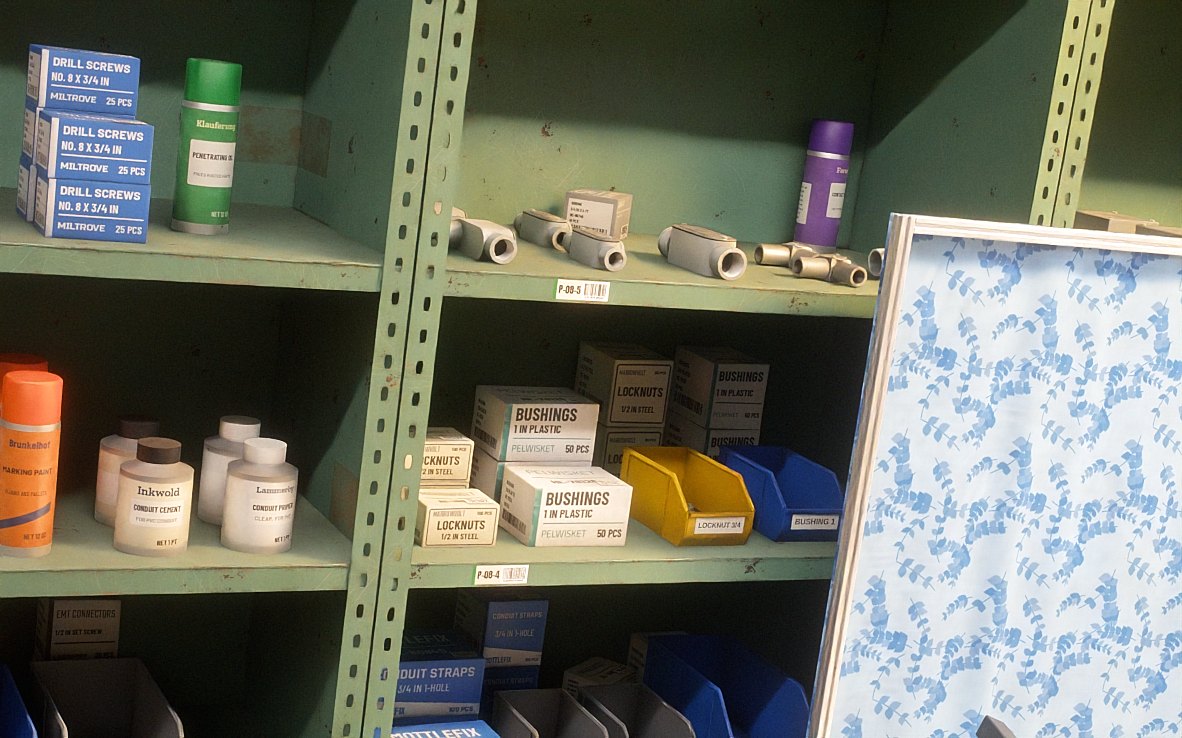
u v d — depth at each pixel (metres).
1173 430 2.558
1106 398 2.502
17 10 2.316
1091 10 2.468
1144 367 2.510
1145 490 2.560
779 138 2.836
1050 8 2.529
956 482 2.422
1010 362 2.421
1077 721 2.610
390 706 2.255
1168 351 2.520
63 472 2.415
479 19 2.582
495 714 2.590
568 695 2.615
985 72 2.649
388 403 2.161
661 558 2.383
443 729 2.462
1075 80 2.484
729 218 2.831
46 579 2.037
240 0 2.433
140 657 2.585
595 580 2.344
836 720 2.434
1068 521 2.517
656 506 2.498
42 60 2.053
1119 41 3.076
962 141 2.691
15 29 2.321
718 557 2.421
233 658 2.646
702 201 2.804
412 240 2.127
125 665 2.431
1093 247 2.391
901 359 2.344
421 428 2.187
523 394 2.502
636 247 2.596
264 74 2.470
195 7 2.410
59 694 2.401
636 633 2.886
